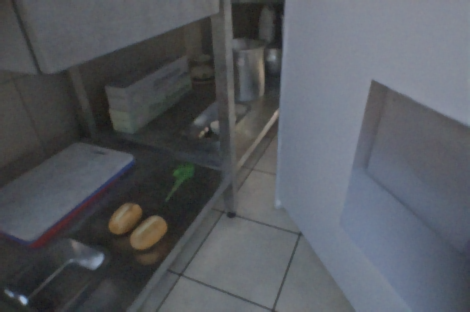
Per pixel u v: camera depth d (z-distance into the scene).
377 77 0.559
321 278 0.947
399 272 0.863
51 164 1.022
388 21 0.510
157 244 0.785
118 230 0.790
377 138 1.139
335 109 0.700
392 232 0.983
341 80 0.658
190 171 0.991
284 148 1.009
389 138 1.095
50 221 0.807
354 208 1.075
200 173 1.028
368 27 0.554
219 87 0.877
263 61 1.460
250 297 0.900
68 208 0.848
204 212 0.896
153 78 1.295
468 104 0.414
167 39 1.672
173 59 1.438
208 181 0.993
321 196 0.844
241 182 1.339
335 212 0.793
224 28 0.780
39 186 0.927
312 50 0.737
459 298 0.798
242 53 1.367
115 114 1.231
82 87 1.143
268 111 1.405
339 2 0.613
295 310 0.866
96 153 1.072
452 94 0.432
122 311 0.641
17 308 0.582
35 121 1.094
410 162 1.028
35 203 0.865
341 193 0.748
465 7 0.392
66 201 0.870
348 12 0.594
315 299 0.892
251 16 2.642
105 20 0.421
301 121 0.862
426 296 0.804
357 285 0.767
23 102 1.042
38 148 1.125
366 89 0.592
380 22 0.526
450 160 0.889
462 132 0.837
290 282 0.938
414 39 0.471
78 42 0.390
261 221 1.147
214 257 1.018
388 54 0.524
